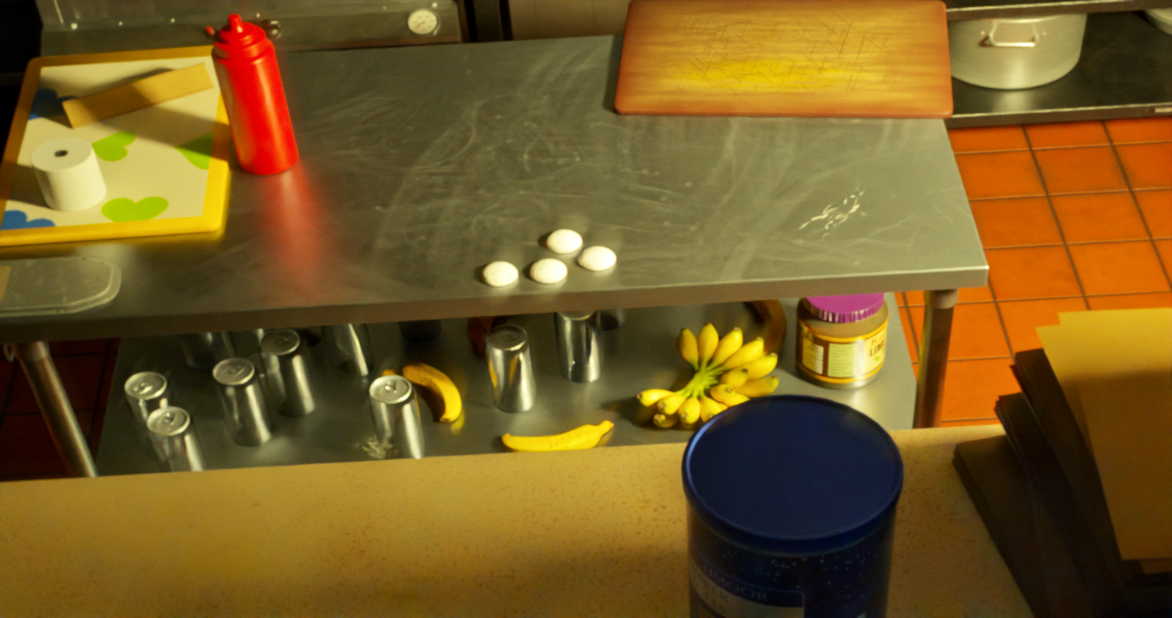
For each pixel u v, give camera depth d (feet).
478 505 5.824
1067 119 12.445
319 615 5.530
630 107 8.755
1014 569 5.509
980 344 11.598
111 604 5.595
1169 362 5.336
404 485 5.900
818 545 4.597
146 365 9.852
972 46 12.389
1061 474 5.443
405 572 5.637
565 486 5.868
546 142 8.645
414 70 9.120
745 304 10.003
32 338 7.940
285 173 8.557
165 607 5.577
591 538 5.705
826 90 8.787
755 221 8.159
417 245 8.137
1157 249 12.192
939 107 8.651
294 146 8.563
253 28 8.095
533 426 9.399
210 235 8.249
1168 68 12.671
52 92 9.044
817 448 4.813
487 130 8.733
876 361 9.422
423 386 9.580
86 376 11.732
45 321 7.877
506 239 8.141
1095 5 11.782
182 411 8.903
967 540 5.635
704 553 4.823
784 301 10.007
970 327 11.715
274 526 5.797
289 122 8.469
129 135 8.758
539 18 11.609
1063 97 12.479
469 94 8.952
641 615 5.478
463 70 9.102
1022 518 5.574
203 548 5.743
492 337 9.194
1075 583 5.250
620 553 5.656
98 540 5.785
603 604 5.514
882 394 9.459
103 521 5.843
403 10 11.662
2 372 11.794
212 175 8.507
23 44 13.179
